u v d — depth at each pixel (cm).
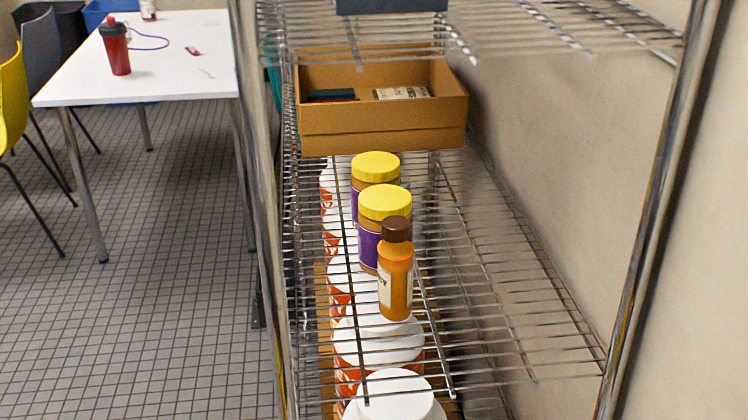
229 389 208.3
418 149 140.8
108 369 216.4
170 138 373.0
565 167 99.5
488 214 145.2
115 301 247.0
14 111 246.3
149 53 269.9
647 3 72.9
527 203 118.3
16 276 261.2
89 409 201.8
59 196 316.6
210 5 422.0
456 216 177.8
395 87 165.7
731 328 61.9
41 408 202.3
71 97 227.8
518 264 126.0
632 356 82.1
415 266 105.2
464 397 183.3
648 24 68.6
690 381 69.5
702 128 64.3
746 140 58.0
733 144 59.8
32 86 298.1
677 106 63.4
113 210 304.7
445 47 62.0
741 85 58.2
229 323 235.6
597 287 91.0
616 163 82.9
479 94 145.9
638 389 81.1
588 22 88.2
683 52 61.2
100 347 225.5
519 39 116.6
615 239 84.6
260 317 230.7
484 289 153.1
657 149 66.9
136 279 258.7
